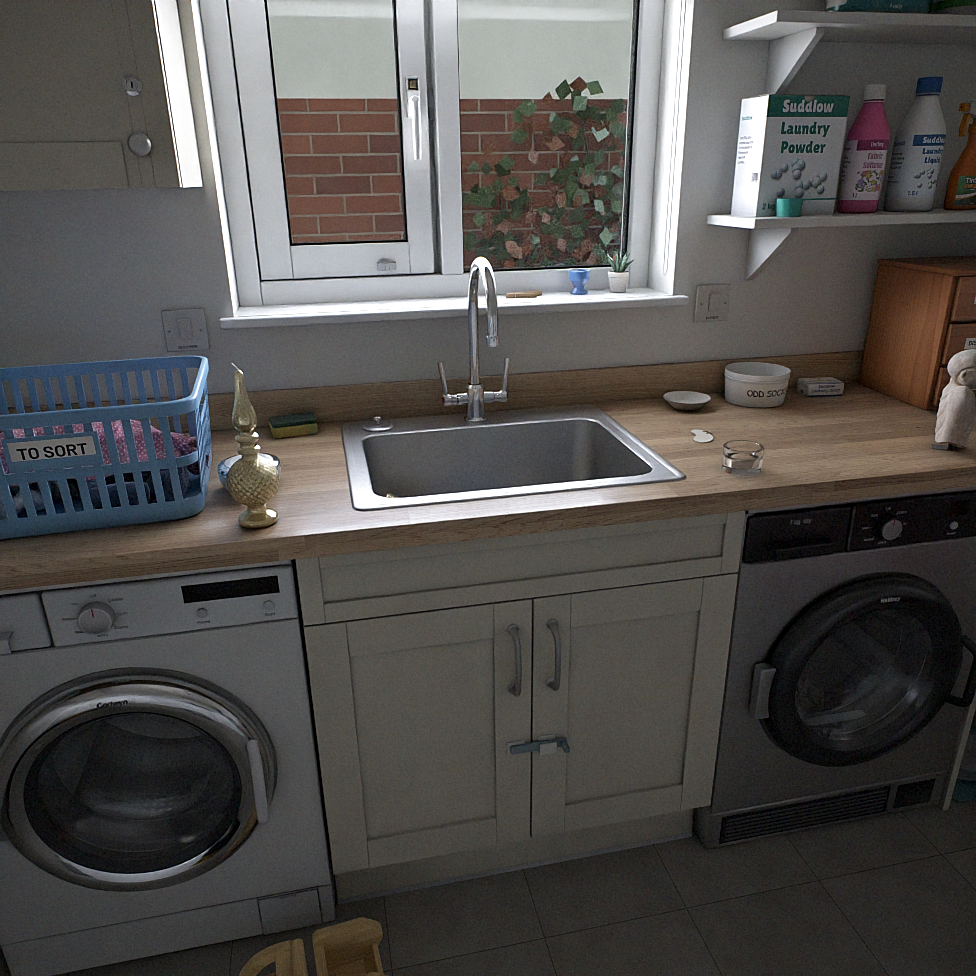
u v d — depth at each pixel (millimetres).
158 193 1539
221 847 1392
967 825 1800
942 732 1748
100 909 1442
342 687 1365
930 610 1539
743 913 1596
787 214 1621
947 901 1614
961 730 1757
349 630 1326
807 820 1756
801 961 1497
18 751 1238
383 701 1403
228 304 1641
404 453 1693
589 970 1487
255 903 1517
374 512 1280
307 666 1428
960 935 1542
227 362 1684
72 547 1175
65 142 1217
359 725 1411
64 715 1232
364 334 1724
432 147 1814
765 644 1543
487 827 1556
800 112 1601
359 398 1754
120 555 1153
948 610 1554
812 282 1907
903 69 1762
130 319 1612
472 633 1381
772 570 1479
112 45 1187
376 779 1464
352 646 1339
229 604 1268
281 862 1491
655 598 1438
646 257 1944
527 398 1839
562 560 1374
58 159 1223
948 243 1946
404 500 1319
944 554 1556
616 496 1327
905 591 1512
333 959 1409
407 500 1319
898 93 1780
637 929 1566
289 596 1286
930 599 1531
